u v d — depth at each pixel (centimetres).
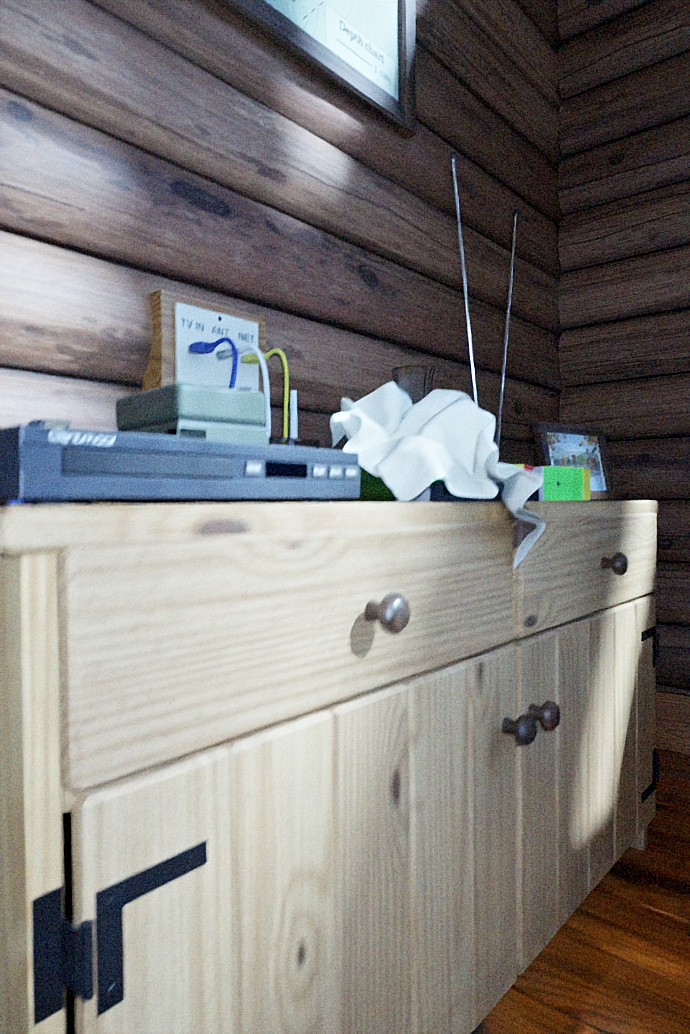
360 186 117.7
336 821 52.7
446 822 64.6
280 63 104.3
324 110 112.6
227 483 51.8
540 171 173.5
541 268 180.7
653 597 114.0
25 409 74.8
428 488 81.0
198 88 91.8
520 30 163.6
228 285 98.5
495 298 159.2
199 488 49.7
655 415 166.8
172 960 41.0
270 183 103.4
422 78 132.5
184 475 48.4
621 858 114.9
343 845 53.1
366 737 55.2
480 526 69.2
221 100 94.9
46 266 76.9
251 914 45.8
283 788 48.0
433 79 135.3
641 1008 81.0
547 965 88.6
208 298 95.1
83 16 79.4
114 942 37.9
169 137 89.6
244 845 45.3
